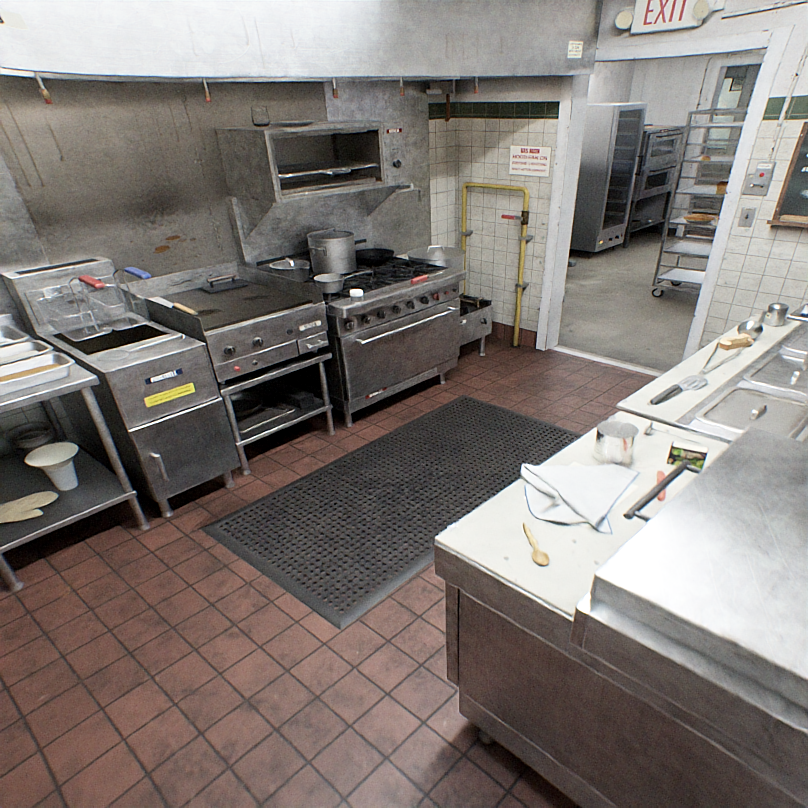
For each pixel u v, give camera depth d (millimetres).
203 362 2549
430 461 3124
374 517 2722
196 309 2881
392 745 1790
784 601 1076
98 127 2631
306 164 3364
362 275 3495
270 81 2945
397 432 3400
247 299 3008
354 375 3223
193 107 2870
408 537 2597
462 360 4321
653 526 1264
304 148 3318
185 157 2931
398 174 3386
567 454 1700
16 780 1770
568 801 1648
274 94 3123
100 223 2779
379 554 2518
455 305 3608
